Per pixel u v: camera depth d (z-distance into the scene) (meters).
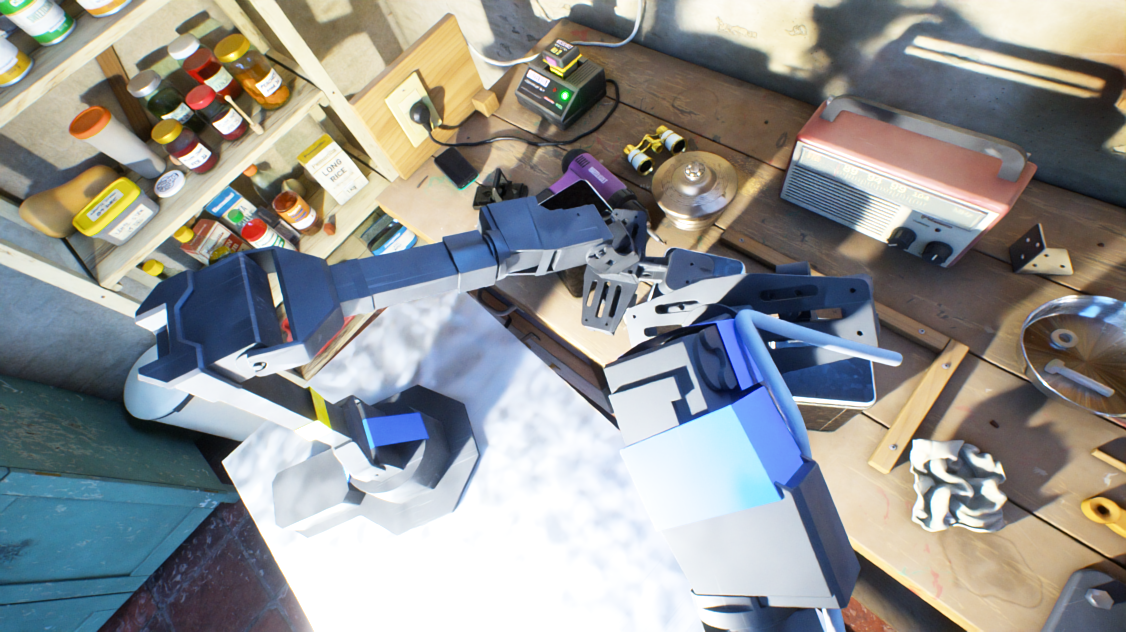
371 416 0.642
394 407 0.690
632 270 0.534
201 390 0.343
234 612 1.582
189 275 0.369
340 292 0.383
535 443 0.709
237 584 1.618
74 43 0.911
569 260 0.471
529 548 0.651
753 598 0.195
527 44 1.276
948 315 0.657
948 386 0.621
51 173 1.227
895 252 0.708
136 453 1.481
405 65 0.847
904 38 0.688
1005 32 0.613
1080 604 0.504
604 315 0.568
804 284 0.282
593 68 0.906
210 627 1.579
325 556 0.706
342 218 1.558
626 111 0.934
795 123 0.839
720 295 0.312
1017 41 0.612
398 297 0.404
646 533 0.629
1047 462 0.568
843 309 0.276
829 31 0.746
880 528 0.575
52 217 1.154
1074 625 0.498
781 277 0.289
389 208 0.963
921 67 0.702
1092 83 0.598
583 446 0.692
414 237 1.862
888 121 0.607
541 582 0.631
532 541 0.654
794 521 0.182
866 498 0.590
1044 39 0.595
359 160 1.682
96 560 1.415
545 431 0.713
